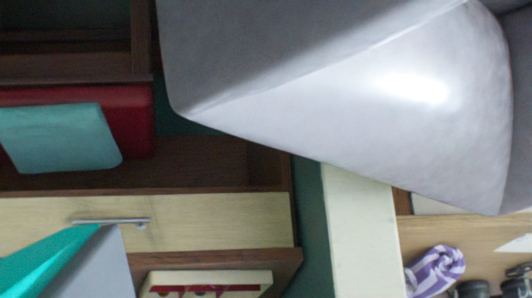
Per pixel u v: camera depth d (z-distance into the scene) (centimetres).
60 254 7.8
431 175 127.6
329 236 140.3
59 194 158.0
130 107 162.5
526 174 136.7
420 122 118.2
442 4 83.2
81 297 7.5
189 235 156.3
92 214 155.4
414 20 85.7
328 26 86.4
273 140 109.5
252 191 163.3
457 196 135.2
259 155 191.0
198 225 157.3
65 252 7.9
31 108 156.9
